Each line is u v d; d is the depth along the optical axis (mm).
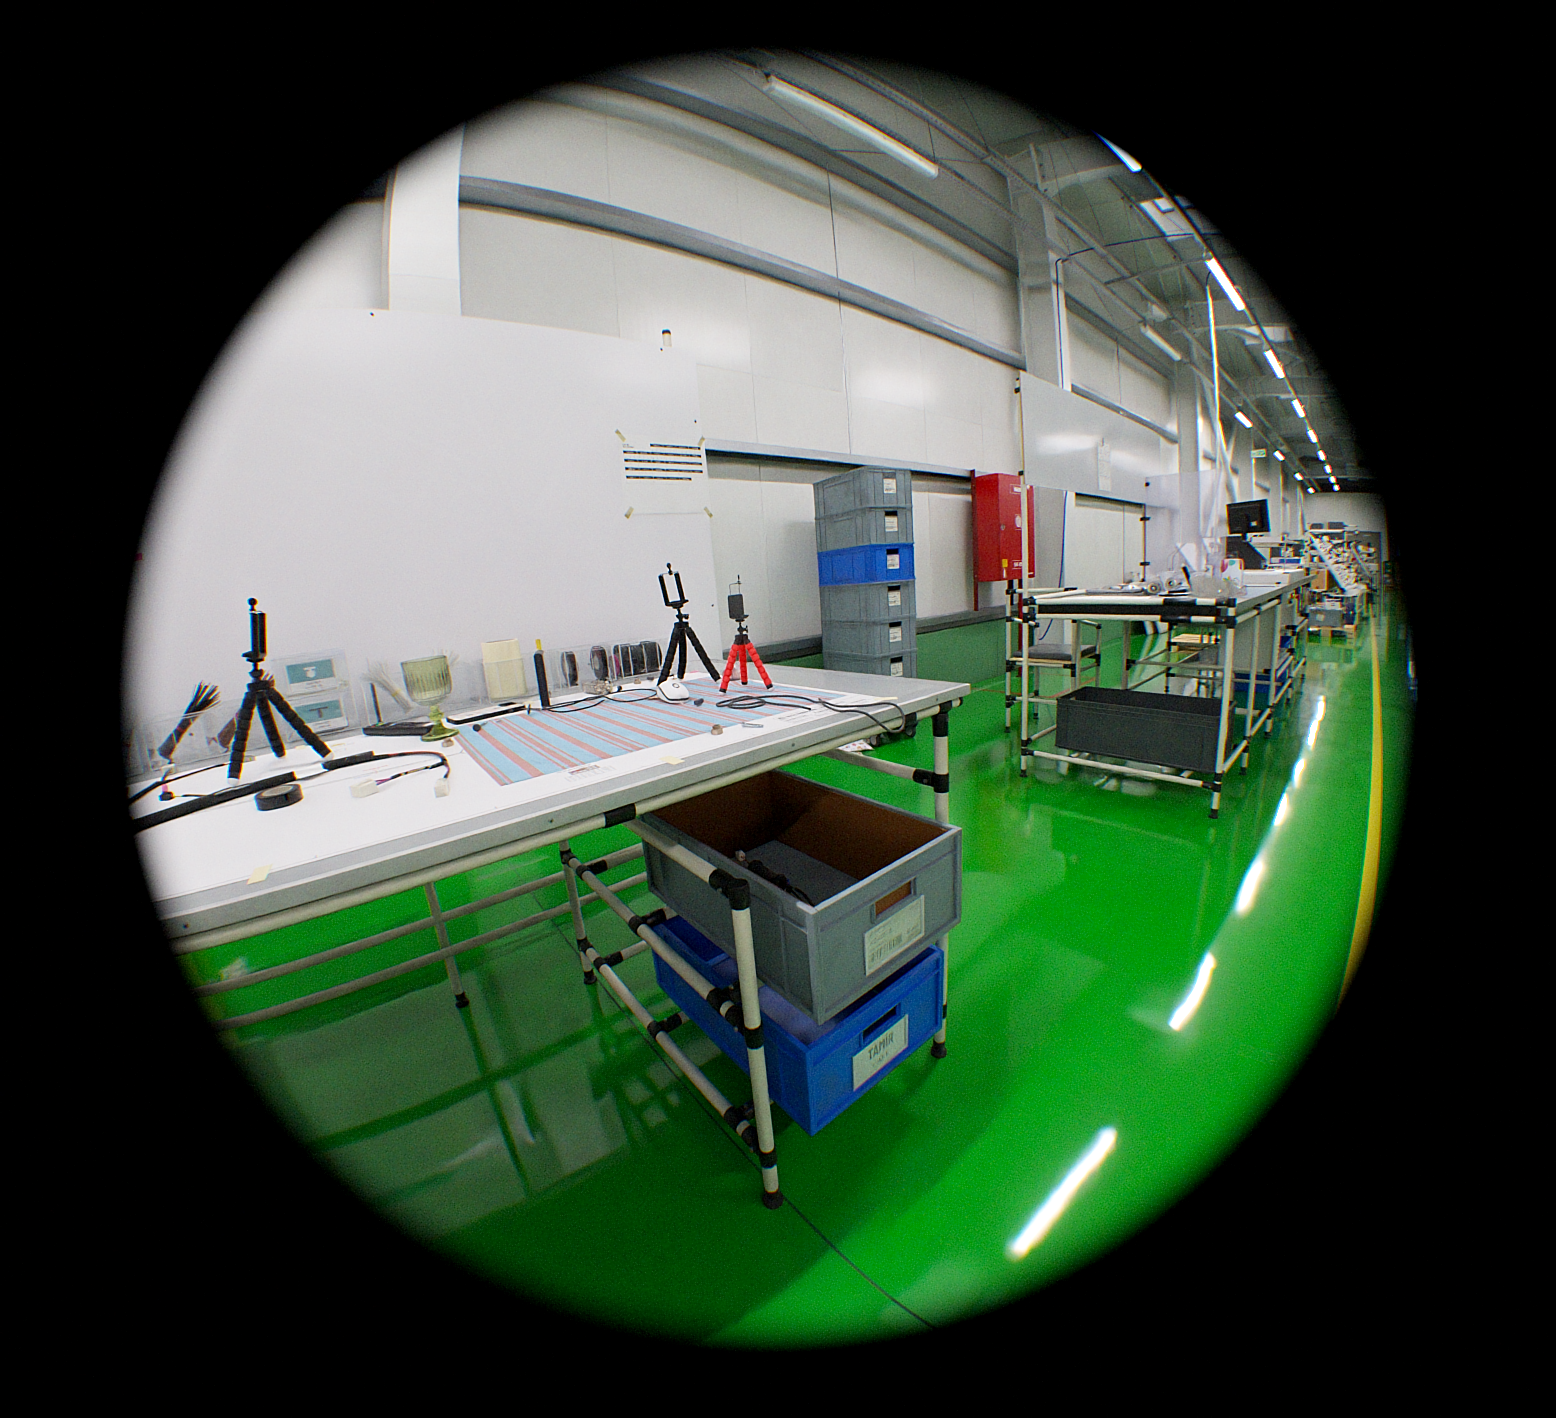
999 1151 1047
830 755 1431
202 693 1053
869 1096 1228
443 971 1772
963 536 5532
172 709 1090
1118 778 2934
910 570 3737
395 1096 1253
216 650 1146
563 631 1678
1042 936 1734
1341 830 2043
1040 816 2590
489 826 618
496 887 2332
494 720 1194
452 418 1416
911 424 4876
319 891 507
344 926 2047
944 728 1151
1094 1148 1010
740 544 3887
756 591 4016
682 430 1847
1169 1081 1130
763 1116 934
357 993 1651
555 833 668
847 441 4414
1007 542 5229
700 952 1497
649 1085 1303
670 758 820
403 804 705
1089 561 7499
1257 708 3933
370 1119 1171
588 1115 1219
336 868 528
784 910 912
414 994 1654
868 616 3671
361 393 1272
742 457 3811
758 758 839
